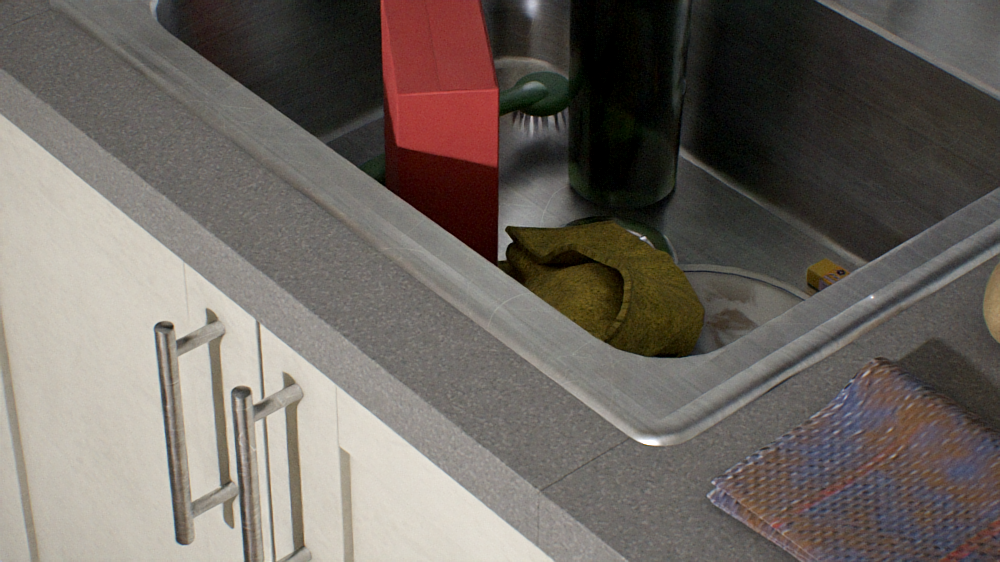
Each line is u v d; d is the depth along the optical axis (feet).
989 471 3.720
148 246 4.649
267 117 4.538
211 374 4.664
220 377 4.637
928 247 4.229
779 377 3.944
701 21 5.194
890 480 3.737
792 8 4.965
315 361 4.149
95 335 5.102
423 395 3.917
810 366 3.982
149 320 4.853
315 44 5.282
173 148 4.469
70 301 5.132
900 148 4.866
